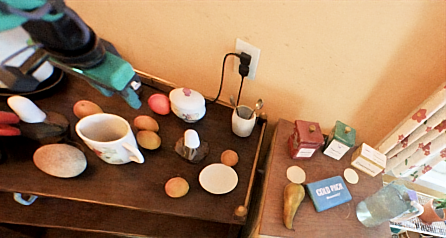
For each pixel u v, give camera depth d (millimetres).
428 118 728
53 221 622
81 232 848
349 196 700
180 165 571
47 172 416
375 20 545
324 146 758
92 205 679
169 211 511
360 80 694
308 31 568
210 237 794
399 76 681
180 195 512
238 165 652
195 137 519
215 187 584
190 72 675
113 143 440
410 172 1030
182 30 569
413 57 627
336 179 708
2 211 586
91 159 486
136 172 516
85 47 295
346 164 798
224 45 602
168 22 552
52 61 322
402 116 830
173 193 498
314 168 714
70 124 498
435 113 706
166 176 543
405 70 663
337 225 650
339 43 594
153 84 643
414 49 607
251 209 945
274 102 775
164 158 561
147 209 492
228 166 615
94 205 682
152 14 537
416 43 593
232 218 571
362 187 781
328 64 648
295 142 640
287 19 544
